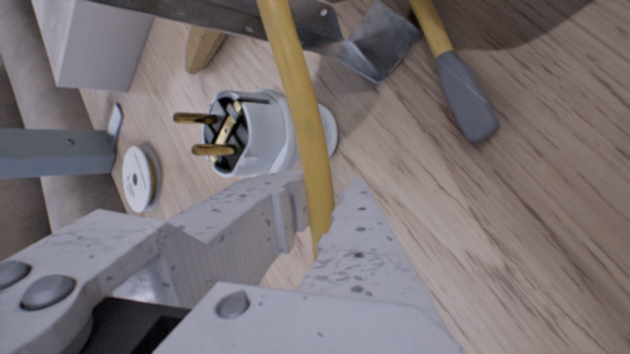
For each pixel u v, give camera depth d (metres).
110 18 0.300
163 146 0.324
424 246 0.163
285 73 0.092
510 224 0.138
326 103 0.195
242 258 0.087
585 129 0.121
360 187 0.100
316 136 0.094
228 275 0.082
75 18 0.287
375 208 0.087
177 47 0.297
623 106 0.114
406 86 0.164
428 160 0.159
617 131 0.115
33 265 0.054
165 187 0.326
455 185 0.152
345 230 0.078
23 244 0.477
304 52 0.204
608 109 0.116
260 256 0.096
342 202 0.092
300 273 0.217
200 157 0.283
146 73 0.338
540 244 0.132
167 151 0.319
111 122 0.396
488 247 0.144
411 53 0.161
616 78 0.115
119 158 0.395
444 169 0.154
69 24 0.289
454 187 0.152
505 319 0.142
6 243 0.474
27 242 0.480
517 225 0.137
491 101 0.140
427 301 0.055
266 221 0.098
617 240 0.117
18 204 0.509
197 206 0.092
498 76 0.138
